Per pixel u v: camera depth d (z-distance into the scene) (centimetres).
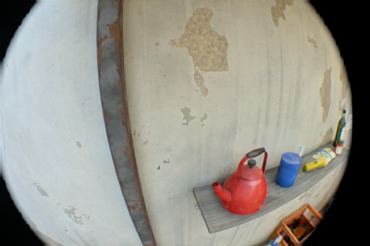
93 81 42.6
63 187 51.3
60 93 41.5
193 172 57.0
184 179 57.4
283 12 43.4
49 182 49.7
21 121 40.6
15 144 42.2
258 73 49.7
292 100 55.7
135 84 45.0
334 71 57.0
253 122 55.0
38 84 38.9
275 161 64.0
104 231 62.1
